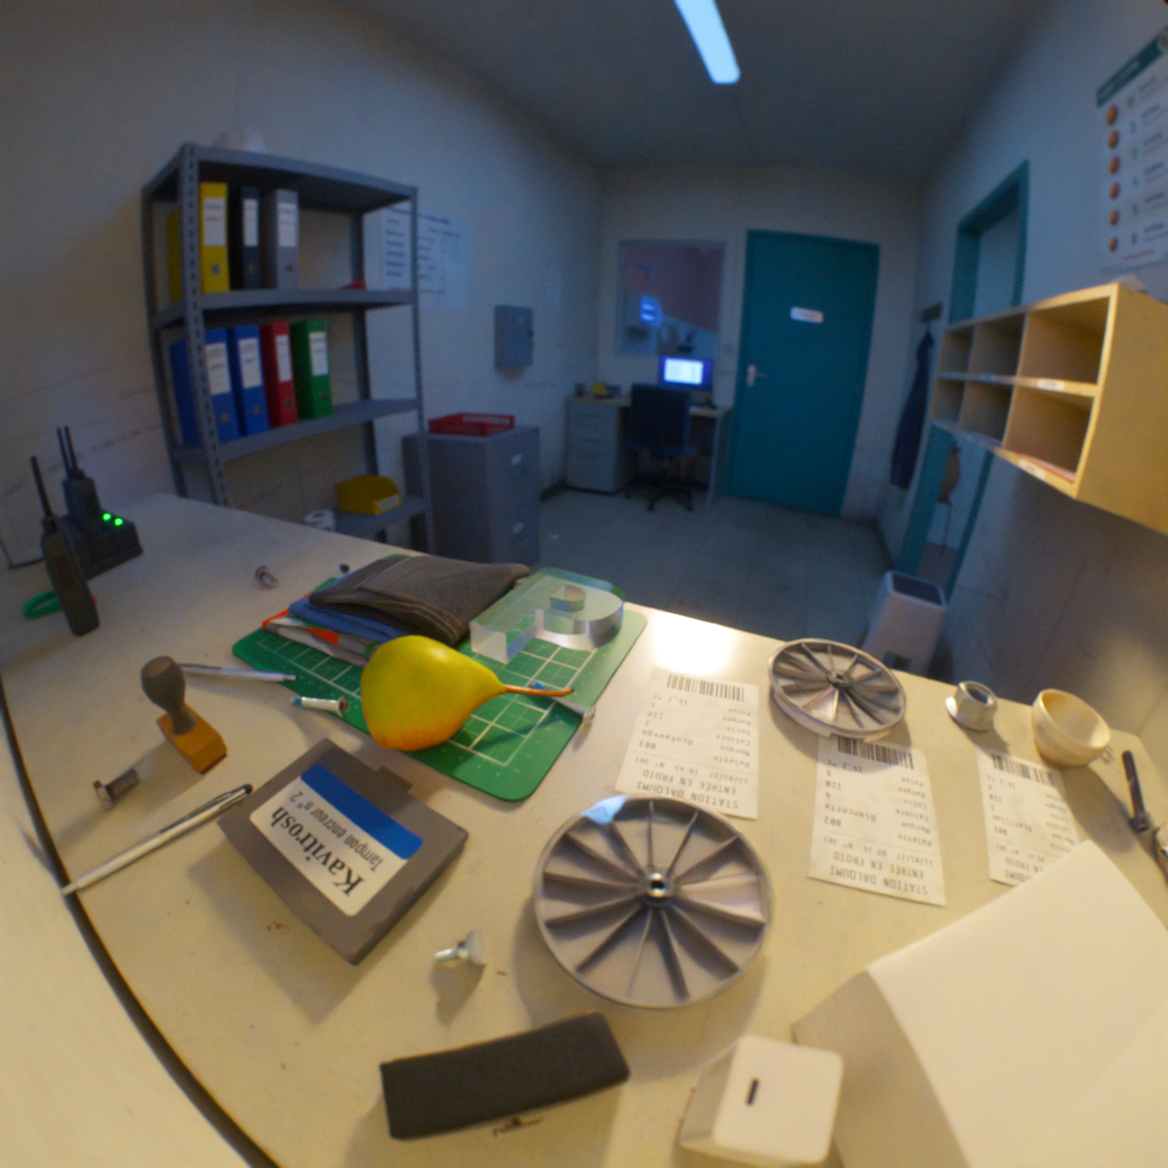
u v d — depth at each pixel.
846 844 0.215
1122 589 0.598
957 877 0.187
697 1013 0.150
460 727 0.291
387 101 1.314
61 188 0.545
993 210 1.177
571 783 0.260
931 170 1.846
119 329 0.890
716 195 2.817
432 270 1.953
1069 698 0.257
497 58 1.456
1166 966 0.063
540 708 0.309
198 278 0.834
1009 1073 0.063
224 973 0.144
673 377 3.517
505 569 0.434
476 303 2.316
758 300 3.095
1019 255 0.984
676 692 0.329
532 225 2.511
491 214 2.162
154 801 0.215
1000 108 0.827
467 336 2.340
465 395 2.474
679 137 2.319
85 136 0.517
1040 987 0.082
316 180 1.082
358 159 1.355
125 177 0.689
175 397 1.134
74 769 0.219
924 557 2.956
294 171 0.973
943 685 0.331
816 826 0.228
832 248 2.663
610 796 0.252
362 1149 0.097
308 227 1.320
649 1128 0.111
